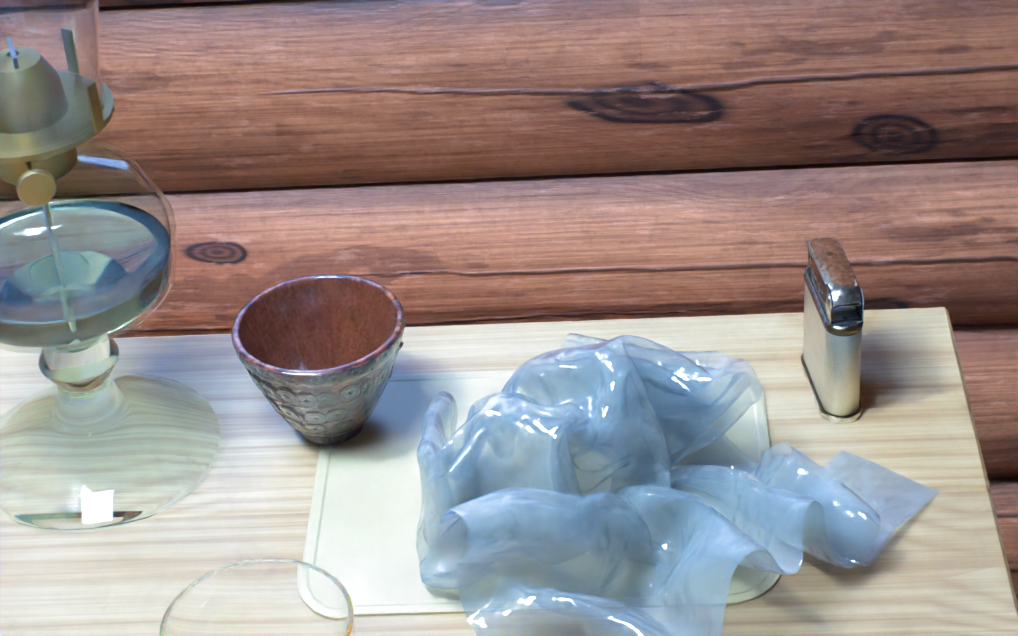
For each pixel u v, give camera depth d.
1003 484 1.778
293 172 1.609
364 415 1.123
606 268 1.635
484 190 1.626
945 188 1.608
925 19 1.524
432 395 1.167
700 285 1.642
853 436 1.119
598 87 1.552
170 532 1.092
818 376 1.134
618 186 1.621
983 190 1.607
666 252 1.627
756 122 1.569
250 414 1.166
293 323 1.148
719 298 1.649
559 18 1.535
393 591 1.044
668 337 1.198
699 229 1.621
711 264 1.630
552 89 1.554
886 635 1.001
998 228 1.613
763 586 1.031
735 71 1.544
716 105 1.558
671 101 1.557
